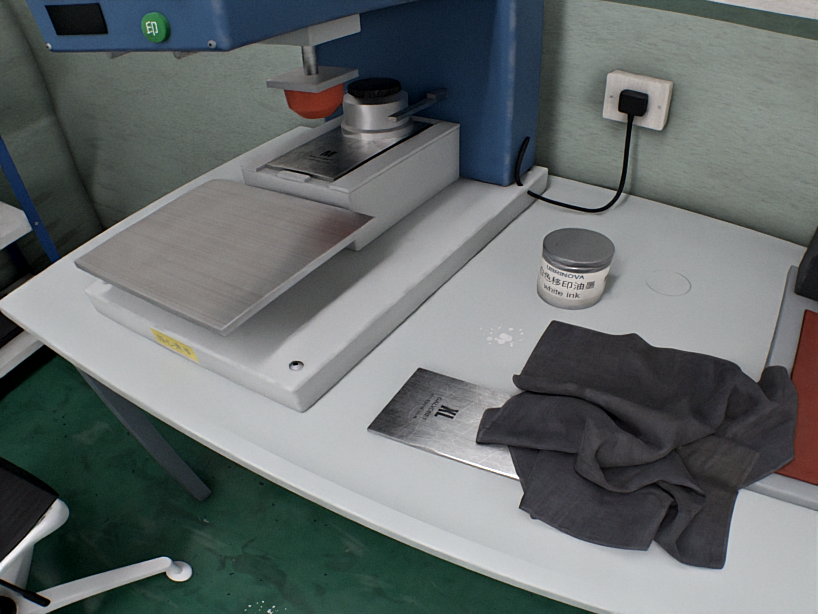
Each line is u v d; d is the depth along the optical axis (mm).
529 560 455
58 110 1607
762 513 469
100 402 1540
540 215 865
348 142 741
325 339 606
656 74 746
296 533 1239
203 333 615
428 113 799
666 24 676
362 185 666
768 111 695
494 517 492
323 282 678
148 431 1054
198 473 1365
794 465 482
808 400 544
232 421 581
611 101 783
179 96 1277
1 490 747
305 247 601
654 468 492
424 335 675
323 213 651
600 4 699
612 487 485
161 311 644
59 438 1429
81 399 1546
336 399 604
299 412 591
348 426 576
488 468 526
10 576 969
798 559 424
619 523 470
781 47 615
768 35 613
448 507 502
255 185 721
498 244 809
